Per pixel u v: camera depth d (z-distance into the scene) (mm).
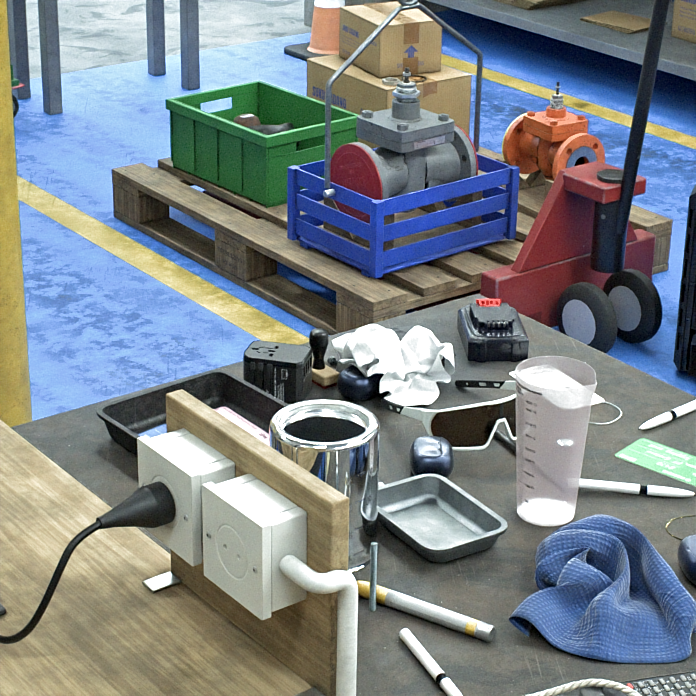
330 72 5033
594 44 6156
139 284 4507
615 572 1670
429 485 1830
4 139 2647
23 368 2814
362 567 1705
